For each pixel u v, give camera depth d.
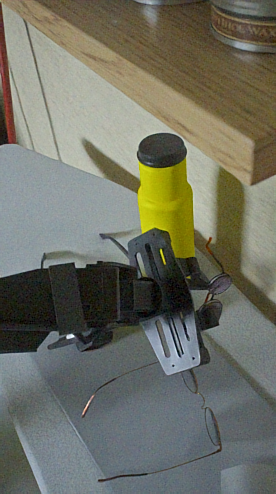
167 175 0.568
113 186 0.917
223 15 0.235
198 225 0.811
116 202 0.880
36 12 0.332
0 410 0.715
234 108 0.197
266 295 0.708
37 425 0.584
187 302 0.469
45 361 0.644
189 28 0.264
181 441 0.548
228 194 0.680
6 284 0.368
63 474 0.539
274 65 0.221
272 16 0.215
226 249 0.758
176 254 0.656
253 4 0.217
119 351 0.643
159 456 0.538
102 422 0.574
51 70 1.171
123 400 0.592
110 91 0.899
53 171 0.974
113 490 0.517
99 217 0.855
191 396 0.586
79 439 0.566
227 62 0.228
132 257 0.514
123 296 0.430
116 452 0.546
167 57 0.239
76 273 0.378
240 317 0.667
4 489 0.632
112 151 1.033
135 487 0.517
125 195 0.893
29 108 1.564
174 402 0.583
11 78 1.609
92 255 0.787
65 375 0.626
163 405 0.581
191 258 0.519
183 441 0.547
